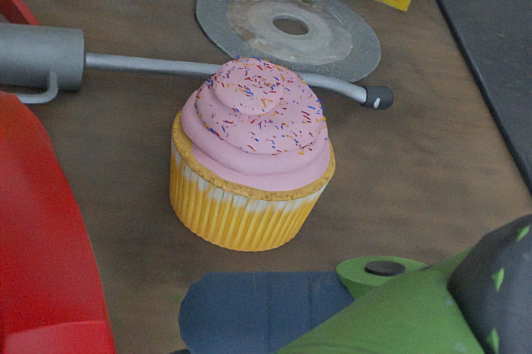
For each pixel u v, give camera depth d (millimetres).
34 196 237
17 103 299
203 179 303
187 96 387
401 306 54
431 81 452
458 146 413
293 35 445
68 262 219
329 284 121
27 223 227
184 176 309
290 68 423
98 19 415
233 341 118
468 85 459
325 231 343
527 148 418
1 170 246
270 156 300
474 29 499
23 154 257
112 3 429
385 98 399
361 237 345
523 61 485
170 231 320
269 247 325
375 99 399
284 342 118
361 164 382
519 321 51
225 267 314
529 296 52
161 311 291
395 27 487
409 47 474
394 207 365
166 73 376
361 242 343
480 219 374
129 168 341
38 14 405
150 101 377
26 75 351
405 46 473
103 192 327
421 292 55
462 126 427
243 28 439
